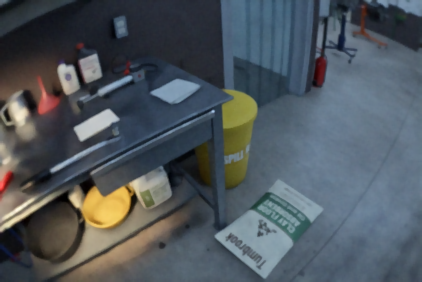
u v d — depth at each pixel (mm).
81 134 708
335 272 1109
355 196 1497
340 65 3321
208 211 1524
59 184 552
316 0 1858
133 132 700
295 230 1291
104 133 708
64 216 1249
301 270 1166
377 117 2217
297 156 1848
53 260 939
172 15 1185
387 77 3090
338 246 1234
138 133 694
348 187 1566
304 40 2100
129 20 1051
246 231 1316
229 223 1447
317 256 1210
